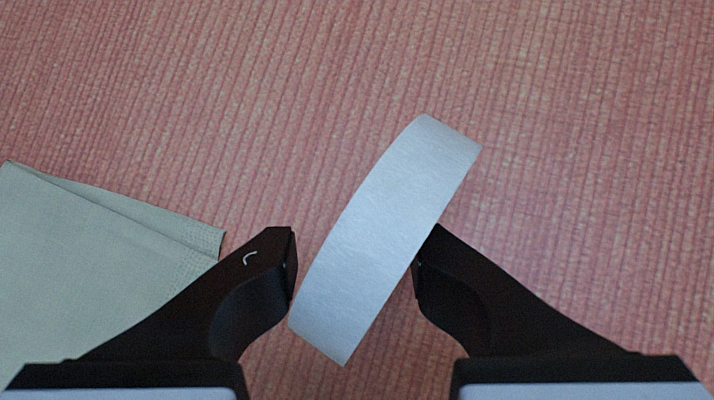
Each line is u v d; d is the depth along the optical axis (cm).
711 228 20.0
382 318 21.1
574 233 20.7
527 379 7.4
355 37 23.5
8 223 23.4
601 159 21.0
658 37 21.6
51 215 23.3
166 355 9.3
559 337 9.4
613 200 20.7
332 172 22.5
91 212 23.0
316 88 23.3
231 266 12.2
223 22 24.6
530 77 22.0
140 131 24.2
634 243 20.3
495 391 7.2
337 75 23.3
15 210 23.4
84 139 24.5
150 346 9.5
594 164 21.0
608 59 21.7
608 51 21.8
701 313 19.5
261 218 22.6
